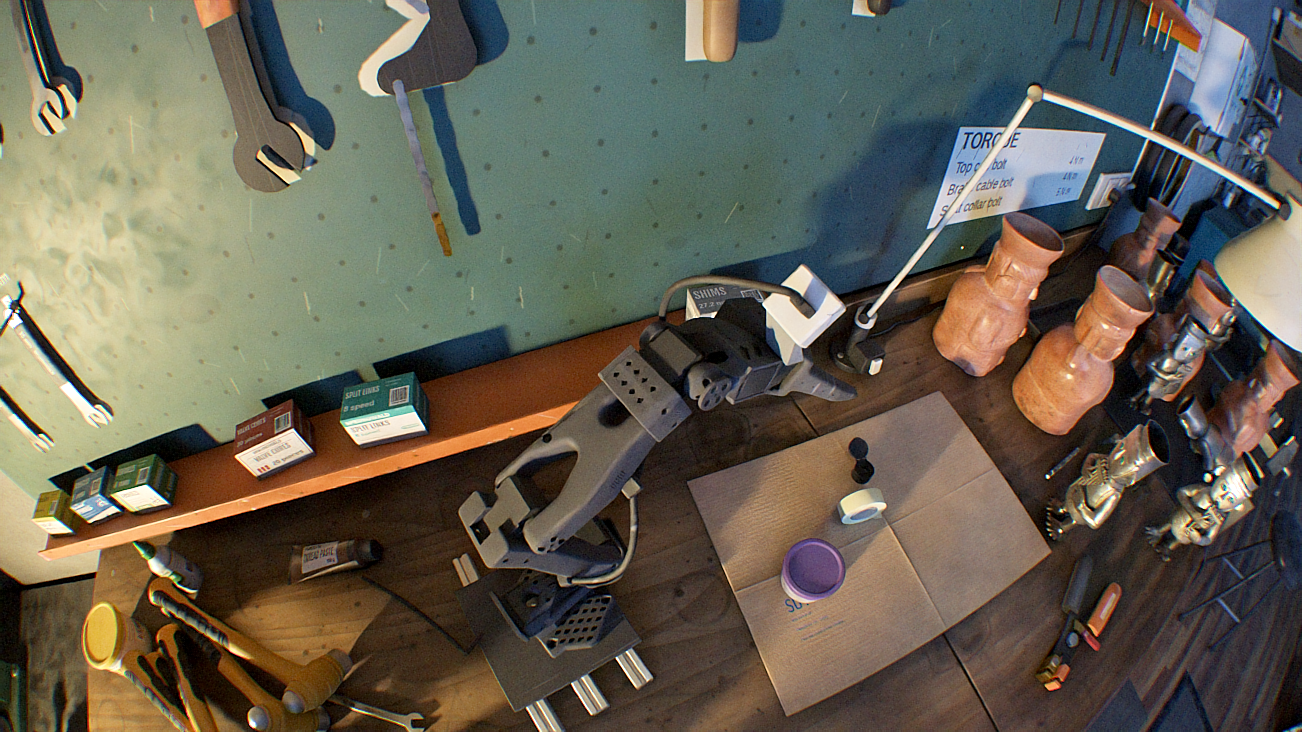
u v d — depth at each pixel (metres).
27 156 0.164
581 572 0.344
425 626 0.471
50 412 0.306
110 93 0.189
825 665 0.430
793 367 0.352
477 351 0.521
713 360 0.324
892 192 0.570
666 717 0.409
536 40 0.321
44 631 0.396
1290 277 0.163
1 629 0.339
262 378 0.430
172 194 0.271
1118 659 0.355
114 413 0.360
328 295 0.403
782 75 0.407
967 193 0.445
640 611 0.488
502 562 0.284
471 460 0.620
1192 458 0.520
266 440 0.409
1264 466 1.222
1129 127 0.271
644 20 0.335
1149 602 0.389
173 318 0.338
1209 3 0.444
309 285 0.388
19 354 0.247
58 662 0.369
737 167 0.470
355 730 0.381
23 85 0.127
